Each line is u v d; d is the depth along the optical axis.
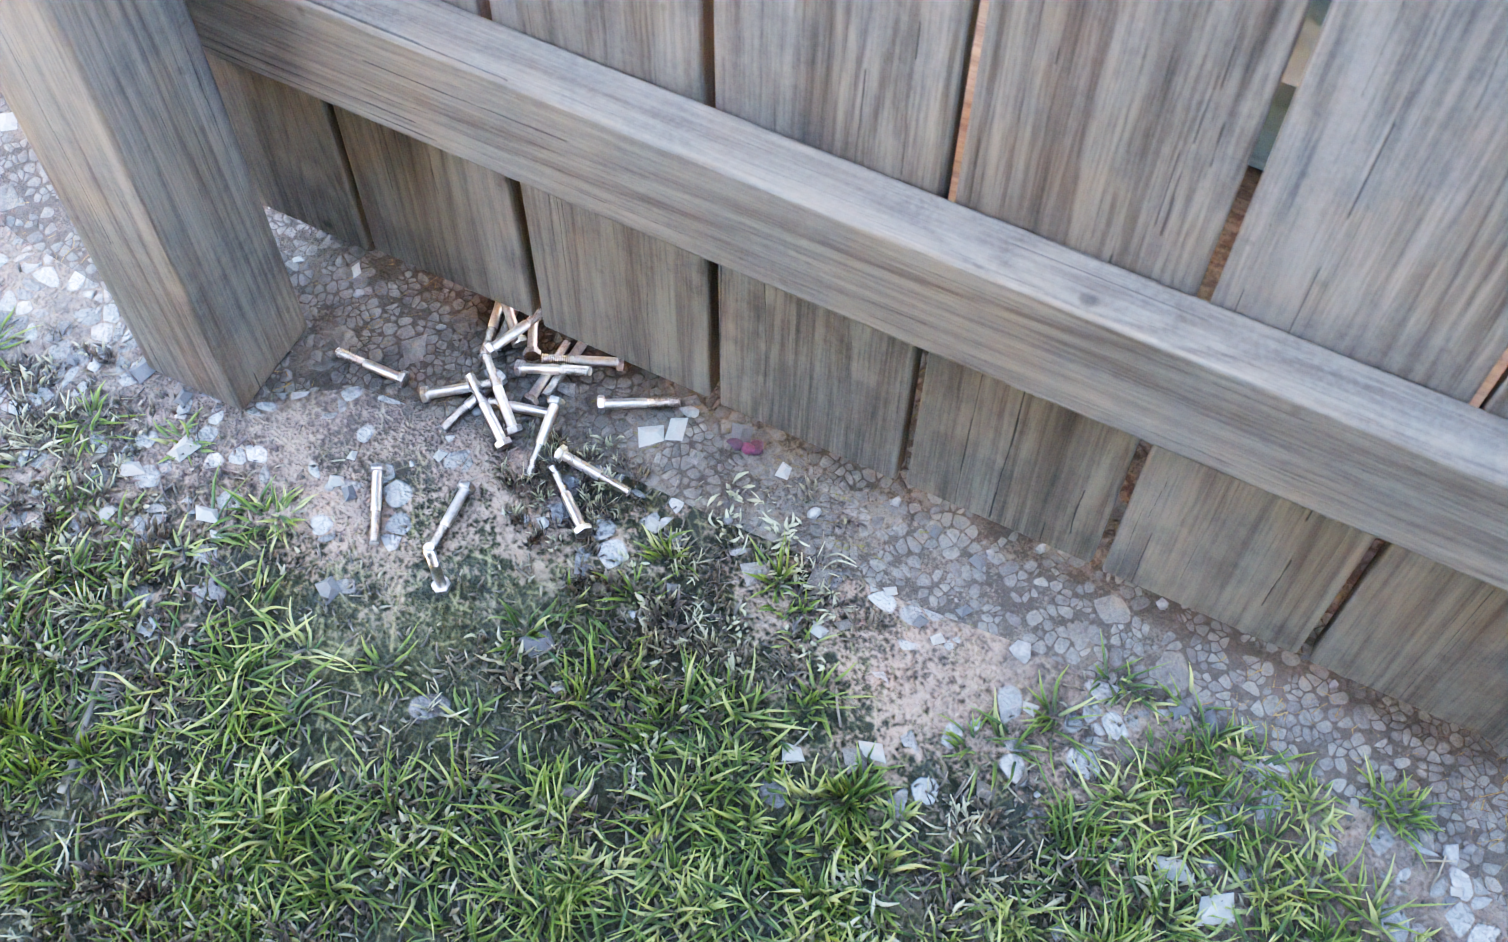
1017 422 1.069
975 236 0.912
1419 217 0.782
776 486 1.280
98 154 1.065
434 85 0.999
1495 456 0.846
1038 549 1.251
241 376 1.284
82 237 1.182
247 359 1.282
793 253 0.965
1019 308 0.908
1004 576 1.243
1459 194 0.761
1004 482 1.132
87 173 1.095
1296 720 1.189
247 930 1.101
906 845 1.142
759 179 0.930
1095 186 0.866
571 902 1.118
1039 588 1.239
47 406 1.305
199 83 1.093
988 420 1.082
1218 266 1.039
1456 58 0.705
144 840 1.138
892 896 1.126
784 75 0.910
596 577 1.236
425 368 1.330
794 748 1.174
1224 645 1.217
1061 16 0.787
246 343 1.271
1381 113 0.745
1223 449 0.923
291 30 1.024
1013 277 0.899
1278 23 0.733
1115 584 1.241
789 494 1.276
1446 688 1.081
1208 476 1.019
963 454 1.128
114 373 1.325
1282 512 1.014
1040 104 0.838
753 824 1.146
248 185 1.190
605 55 0.968
